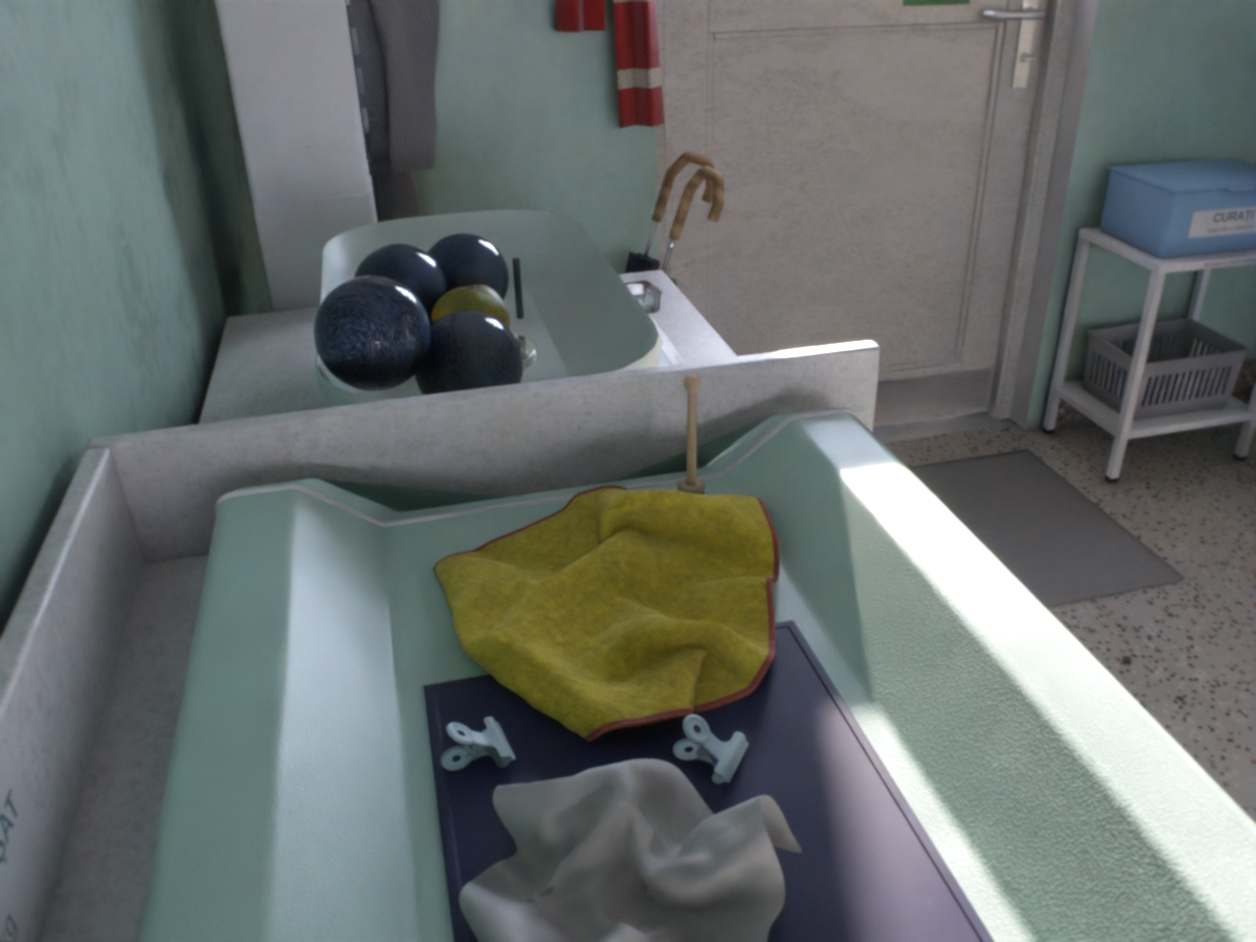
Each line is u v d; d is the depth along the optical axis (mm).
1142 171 2331
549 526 733
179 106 1305
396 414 753
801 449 755
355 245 1251
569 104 2060
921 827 490
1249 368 2843
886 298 2600
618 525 701
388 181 1961
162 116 1190
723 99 2257
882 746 540
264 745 492
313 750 505
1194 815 439
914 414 2775
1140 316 2669
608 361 1014
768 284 2501
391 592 672
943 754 521
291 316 1376
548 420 786
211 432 725
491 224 1312
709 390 808
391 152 1894
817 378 827
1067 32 2320
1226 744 1723
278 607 590
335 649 586
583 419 793
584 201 2163
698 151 2283
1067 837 454
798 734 547
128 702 623
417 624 642
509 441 786
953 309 2665
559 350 1077
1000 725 511
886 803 503
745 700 572
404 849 486
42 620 540
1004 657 537
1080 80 2324
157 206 1105
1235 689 1842
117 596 677
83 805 550
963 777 506
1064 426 2768
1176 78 2360
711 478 792
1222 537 2278
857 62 2289
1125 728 488
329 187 1381
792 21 2195
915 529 646
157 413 987
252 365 1233
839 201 2441
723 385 809
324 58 1302
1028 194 2501
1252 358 2840
